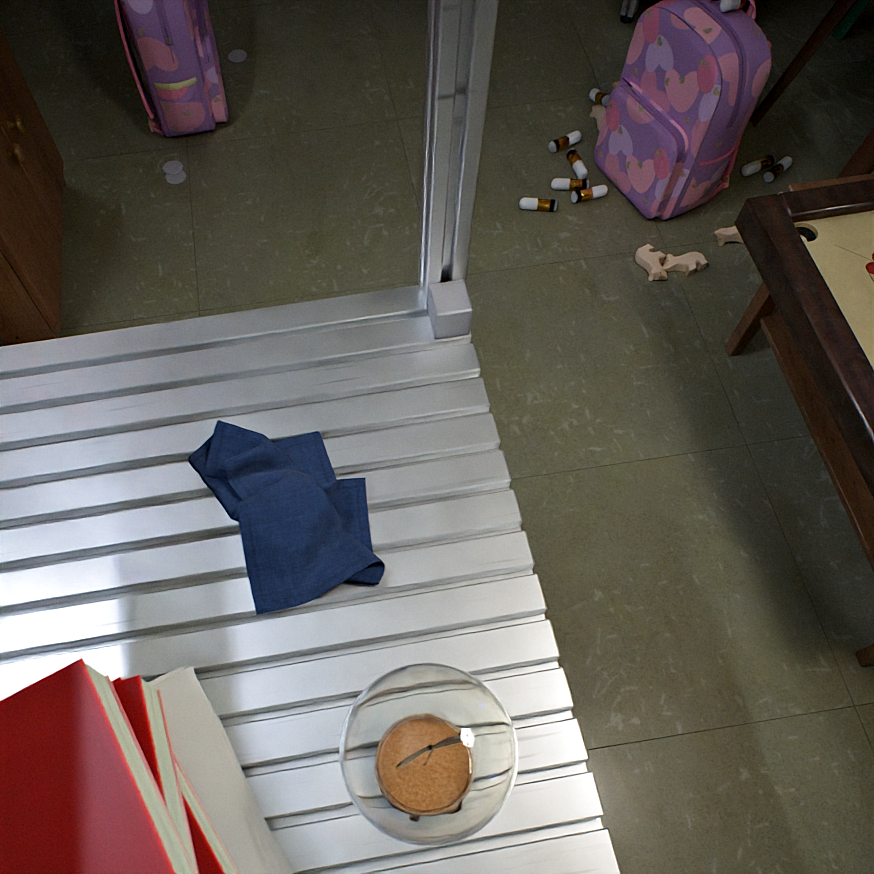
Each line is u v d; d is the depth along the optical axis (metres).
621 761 1.383
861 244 1.266
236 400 0.700
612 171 1.923
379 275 1.860
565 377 1.727
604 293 1.824
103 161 2.041
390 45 2.212
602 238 1.895
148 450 0.681
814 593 1.506
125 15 1.919
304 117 2.095
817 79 2.116
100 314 1.828
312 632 0.609
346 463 0.671
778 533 1.560
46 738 0.438
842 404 1.145
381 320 0.743
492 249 1.887
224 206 1.965
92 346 0.729
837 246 1.265
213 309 1.828
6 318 1.670
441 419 0.702
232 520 0.651
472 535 0.654
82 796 0.424
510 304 1.816
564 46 2.195
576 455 1.644
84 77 2.181
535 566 1.541
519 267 1.862
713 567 1.533
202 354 0.723
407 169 2.006
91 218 1.957
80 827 0.418
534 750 0.568
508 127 2.063
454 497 0.669
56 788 0.426
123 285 1.864
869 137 1.709
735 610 1.495
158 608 0.619
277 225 1.934
